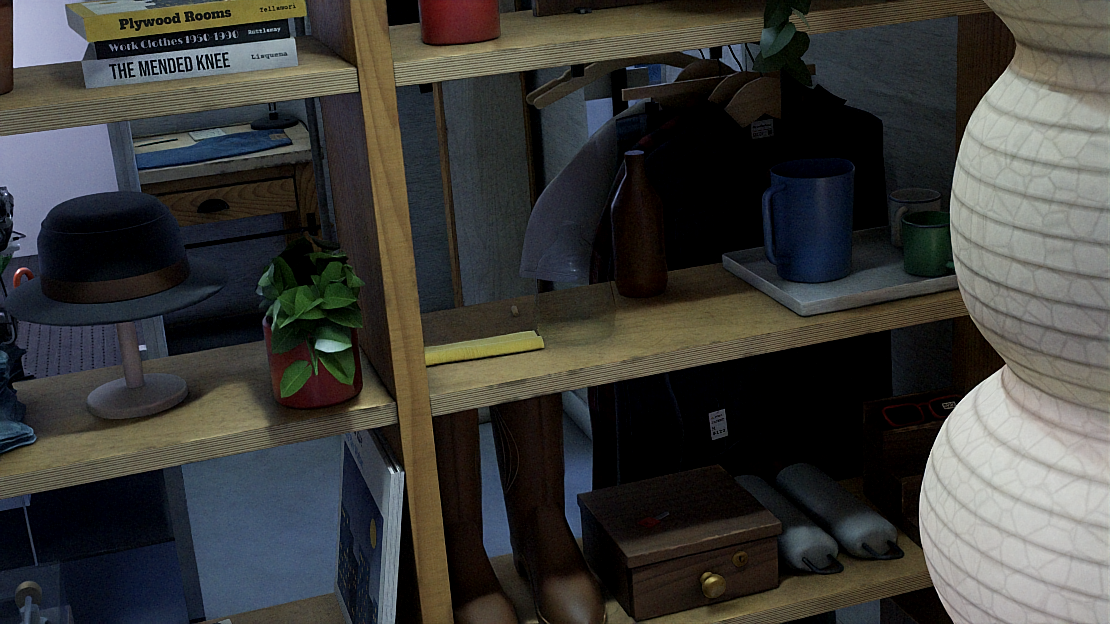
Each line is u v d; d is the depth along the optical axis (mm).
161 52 1617
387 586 1814
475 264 4451
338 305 1650
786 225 2034
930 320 1955
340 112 1782
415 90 5517
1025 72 1225
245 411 1755
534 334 1926
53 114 1534
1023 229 1180
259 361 1918
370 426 1746
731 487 2133
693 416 2419
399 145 1655
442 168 4304
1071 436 1248
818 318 1920
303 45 1810
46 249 1694
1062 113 1163
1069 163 1144
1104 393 1195
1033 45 1203
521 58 1674
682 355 1852
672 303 2020
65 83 1652
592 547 2130
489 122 4390
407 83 1641
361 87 1622
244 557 3987
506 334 1948
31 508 3834
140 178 4686
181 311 5480
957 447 1350
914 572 2074
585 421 4586
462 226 4385
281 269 1713
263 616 2088
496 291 4537
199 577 3899
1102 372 1174
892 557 2057
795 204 2013
